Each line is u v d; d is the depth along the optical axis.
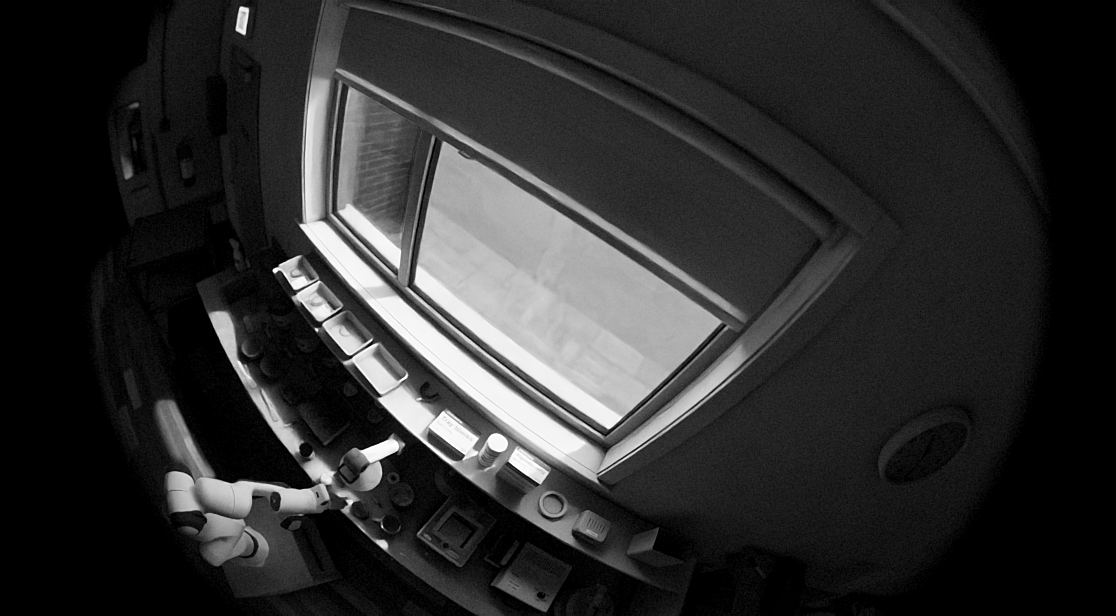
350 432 1.230
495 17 0.577
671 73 0.497
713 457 0.793
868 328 0.498
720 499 0.851
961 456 0.409
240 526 0.517
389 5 0.745
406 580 1.303
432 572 0.913
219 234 2.387
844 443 0.597
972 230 0.324
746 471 0.763
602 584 0.980
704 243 0.695
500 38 0.663
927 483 0.485
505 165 0.836
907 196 0.388
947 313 0.394
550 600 0.891
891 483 0.514
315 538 1.156
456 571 0.956
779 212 0.602
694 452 0.815
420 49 0.807
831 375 0.567
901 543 0.573
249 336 1.259
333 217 1.394
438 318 1.260
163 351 1.334
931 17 0.220
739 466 0.767
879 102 0.361
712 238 0.683
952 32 0.221
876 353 0.502
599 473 1.037
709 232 0.681
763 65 0.435
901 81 0.323
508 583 0.906
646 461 0.890
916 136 0.344
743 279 0.684
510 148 0.811
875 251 0.441
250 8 0.977
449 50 0.773
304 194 1.240
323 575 0.821
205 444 1.181
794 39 0.392
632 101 0.608
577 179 0.768
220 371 1.608
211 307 1.210
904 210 0.399
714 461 0.797
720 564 1.031
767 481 0.745
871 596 0.733
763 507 0.791
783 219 0.603
